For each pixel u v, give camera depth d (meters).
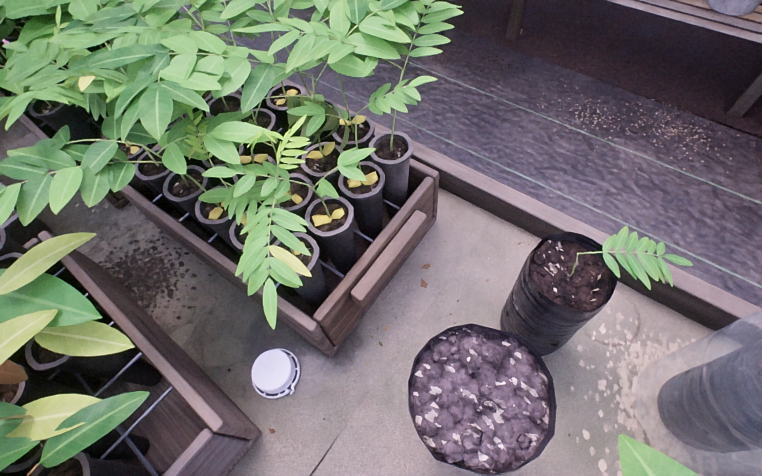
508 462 0.222
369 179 0.370
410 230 0.406
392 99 0.306
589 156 1.547
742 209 1.381
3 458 0.231
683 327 0.426
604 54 1.846
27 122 0.524
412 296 0.463
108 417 0.242
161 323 0.470
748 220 1.358
